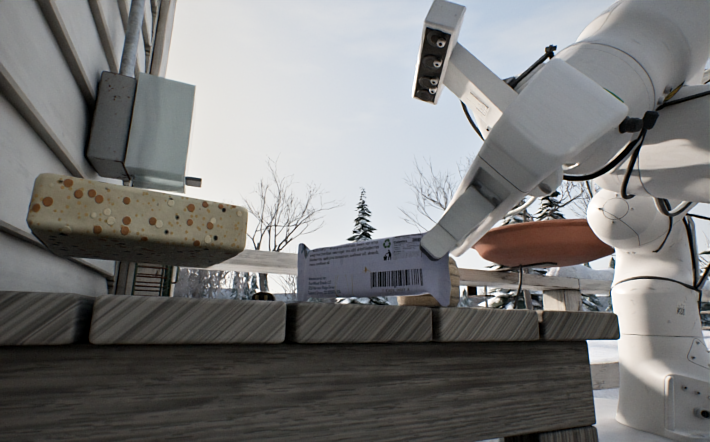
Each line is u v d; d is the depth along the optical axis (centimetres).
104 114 48.2
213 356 19.3
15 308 14.9
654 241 57.6
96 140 47.3
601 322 29.1
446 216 23.9
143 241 21.0
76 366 16.9
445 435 23.9
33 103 31.9
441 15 26.6
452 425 24.3
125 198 20.6
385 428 22.4
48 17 35.2
